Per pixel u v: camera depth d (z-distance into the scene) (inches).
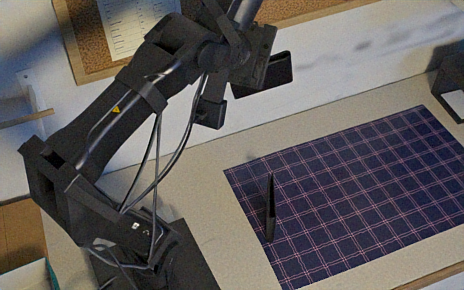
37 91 39.50
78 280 42.00
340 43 47.80
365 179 46.86
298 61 47.50
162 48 27.56
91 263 40.90
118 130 26.06
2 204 46.89
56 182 24.28
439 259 41.68
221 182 47.44
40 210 45.84
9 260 42.16
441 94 52.39
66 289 41.56
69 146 25.21
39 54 37.58
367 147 49.16
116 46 38.75
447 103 51.62
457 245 42.38
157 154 29.49
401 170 47.30
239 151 49.62
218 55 27.92
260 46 33.10
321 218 44.53
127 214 30.67
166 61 26.28
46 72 38.85
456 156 48.01
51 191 26.98
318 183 46.83
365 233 43.43
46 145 25.42
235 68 32.67
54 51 37.85
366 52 49.93
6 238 43.47
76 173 24.25
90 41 37.75
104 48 38.58
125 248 41.12
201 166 48.70
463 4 41.80
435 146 48.86
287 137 50.44
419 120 50.97
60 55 38.26
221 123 32.38
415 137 49.65
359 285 40.62
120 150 47.40
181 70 26.66
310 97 51.66
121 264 31.68
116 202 28.48
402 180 46.60
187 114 47.22
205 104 31.94
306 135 50.49
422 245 42.53
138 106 26.24
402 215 44.34
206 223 44.79
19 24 35.43
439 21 50.53
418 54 52.94
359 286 40.57
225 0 28.16
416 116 51.32
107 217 27.14
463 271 42.73
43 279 42.01
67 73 39.57
